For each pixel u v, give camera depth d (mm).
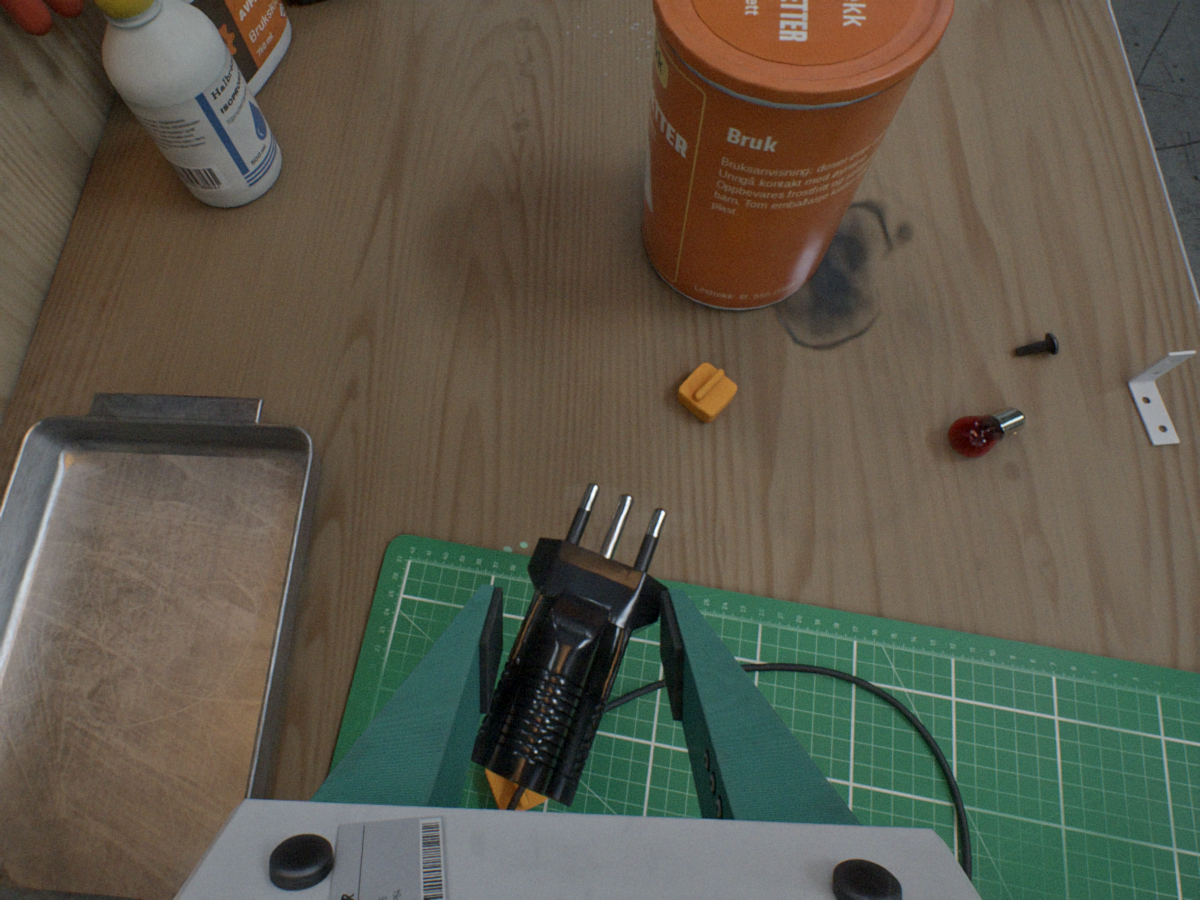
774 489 485
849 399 504
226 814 430
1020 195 556
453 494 497
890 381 507
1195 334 506
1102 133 571
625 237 563
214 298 566
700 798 149
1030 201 553
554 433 508
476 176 593
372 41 655
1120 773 410
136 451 518
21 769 446
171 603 477
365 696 449
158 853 424
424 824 87
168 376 543
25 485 492
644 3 652
